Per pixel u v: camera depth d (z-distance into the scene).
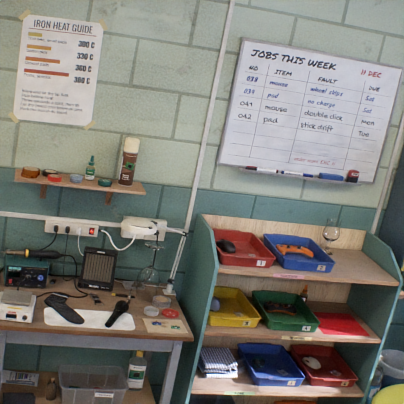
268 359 3.153
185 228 2.963
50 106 2.679
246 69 2.796
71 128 2.731
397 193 3.069
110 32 2.645
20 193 2.768
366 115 2.977
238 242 2.974
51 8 2.566
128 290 2.867
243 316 2.906
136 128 2.788
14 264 2.666
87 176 2.734
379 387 3.187
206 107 2.822
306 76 2.861
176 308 2.779
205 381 2.869
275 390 2.894
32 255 2.716
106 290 2.814
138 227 2.581
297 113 2.905
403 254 2.963
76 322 2.483
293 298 3.130
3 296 2.451
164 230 2.906
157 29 2.679
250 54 2.780
